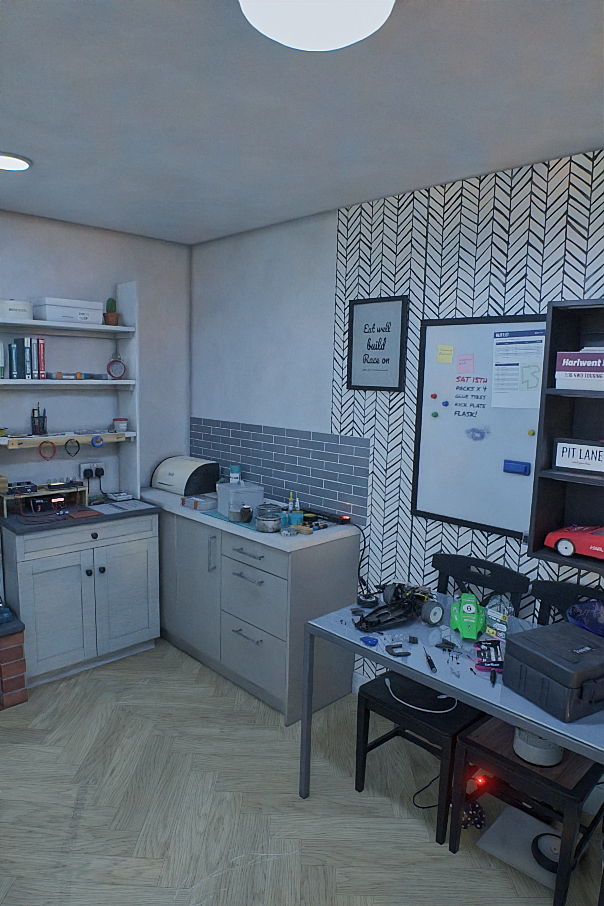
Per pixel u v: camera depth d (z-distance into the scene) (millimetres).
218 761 2464
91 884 1821
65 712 2779
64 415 3331
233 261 3470
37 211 2984
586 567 1886
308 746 2224
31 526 2806
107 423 3521
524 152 2044
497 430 2344
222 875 1880
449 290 2460
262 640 2800
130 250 3482
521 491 2292
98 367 3437
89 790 2255
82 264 3291
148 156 2194
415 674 1811
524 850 1955
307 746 2220
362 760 2273
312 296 3032
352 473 2932
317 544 2714
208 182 2493
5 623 2775
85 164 2285
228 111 1795
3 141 2046
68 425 3354
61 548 2950
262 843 2023
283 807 2203
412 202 2551
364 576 2935
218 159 2216
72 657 3061
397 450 2725
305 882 1862
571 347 2042
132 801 2206
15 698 2807
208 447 3801
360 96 1674
